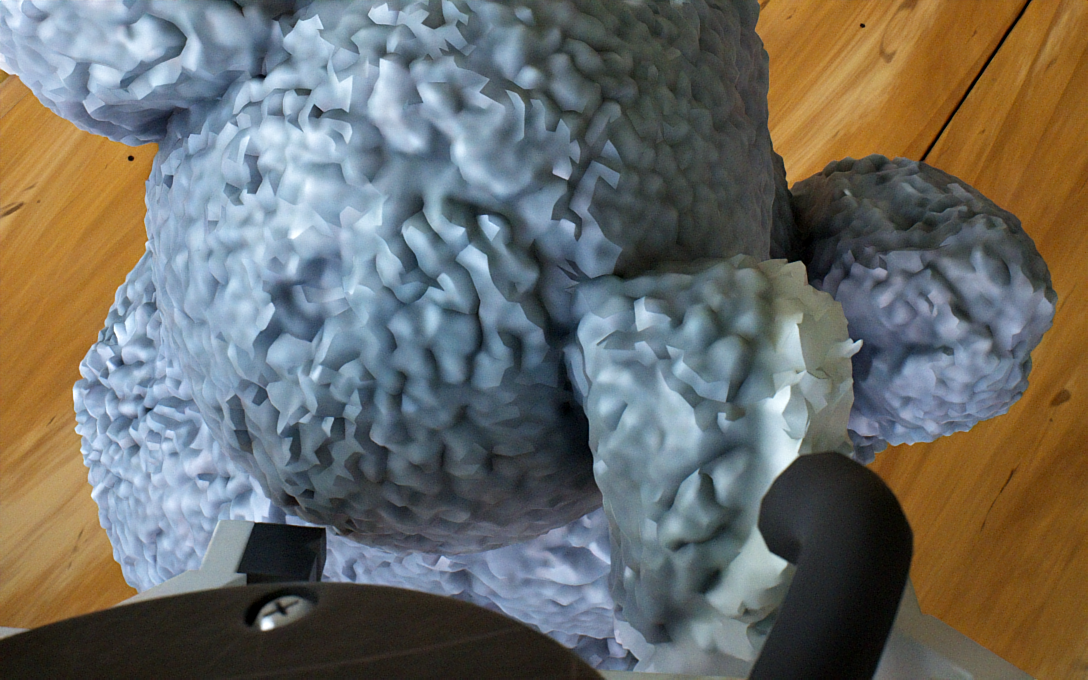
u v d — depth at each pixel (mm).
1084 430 678
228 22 254
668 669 242
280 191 247
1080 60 778
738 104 276
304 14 257
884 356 362
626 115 250
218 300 255
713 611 233
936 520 655
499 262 239
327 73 249
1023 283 350
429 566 315
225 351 256
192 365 267
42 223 711
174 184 268
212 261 255
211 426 274
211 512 340
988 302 351
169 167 274
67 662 103
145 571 363
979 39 782
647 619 239
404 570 320
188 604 106
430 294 239
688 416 228
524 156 241
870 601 88
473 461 248
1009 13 791
